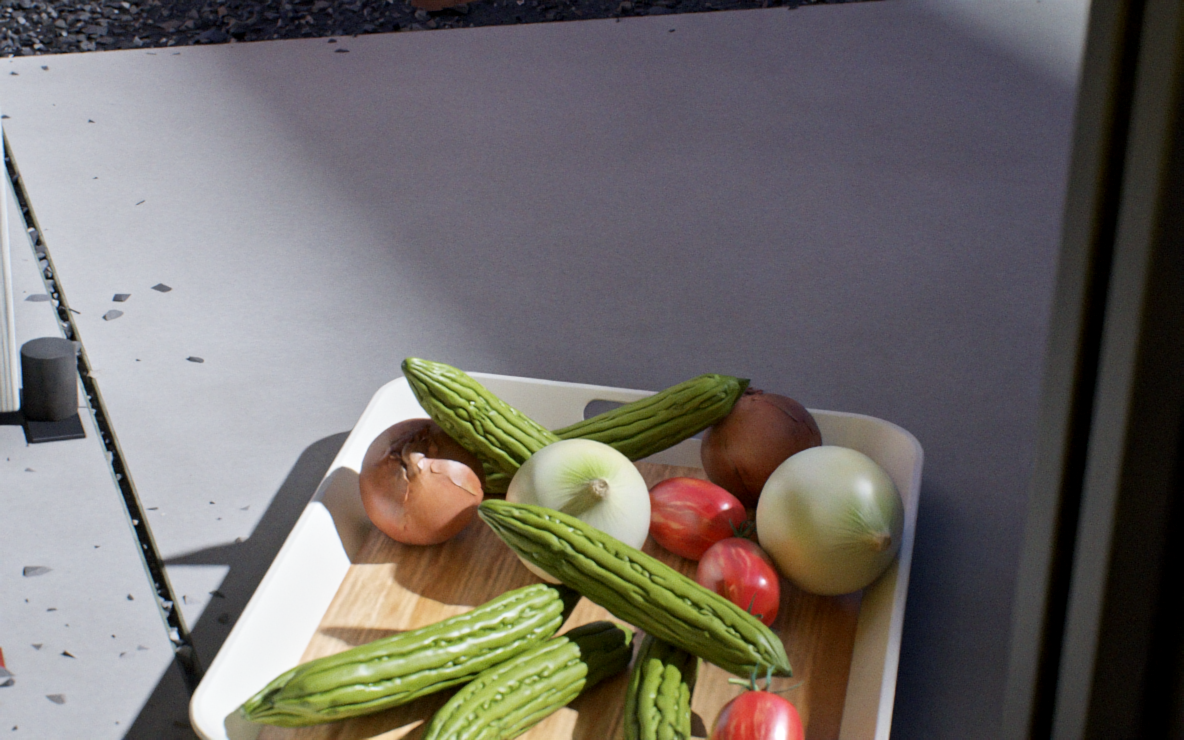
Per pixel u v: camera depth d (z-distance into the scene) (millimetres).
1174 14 652
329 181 2081
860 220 2045
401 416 1629
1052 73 2410
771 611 1415
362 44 2413
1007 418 1722
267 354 1772
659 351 1800
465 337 1810
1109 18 682
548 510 1382
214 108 2233
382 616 1440
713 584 1414
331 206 2031
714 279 1923
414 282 1897
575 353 1792
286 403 1702
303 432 1664
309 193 2055
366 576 1480
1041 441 743
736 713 1254
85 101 2237
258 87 2289
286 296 1864
